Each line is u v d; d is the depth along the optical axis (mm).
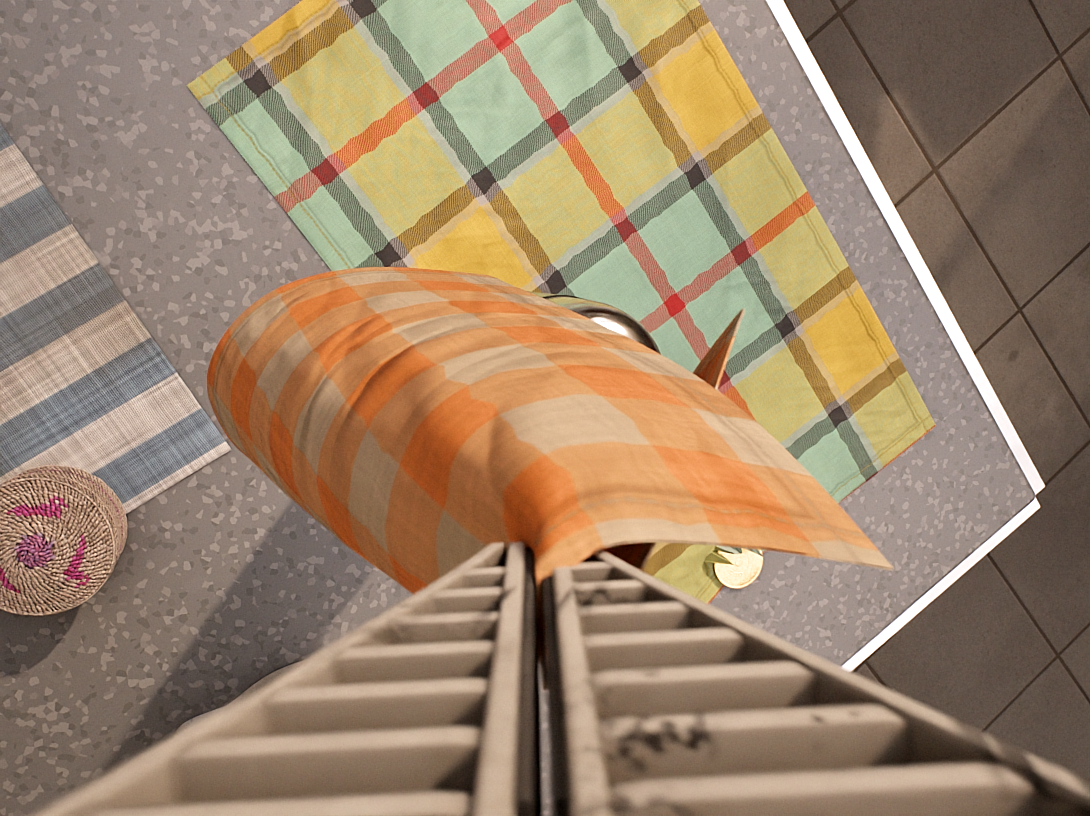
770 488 123
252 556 545
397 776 51
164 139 498
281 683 61
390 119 526
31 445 502
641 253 579
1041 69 1480
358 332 197
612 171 566
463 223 547
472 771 51
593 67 553
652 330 589
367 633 72
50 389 500
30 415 500
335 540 556
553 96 549
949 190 1469
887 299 633
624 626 75
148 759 50
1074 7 1478
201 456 527
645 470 111
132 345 508
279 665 559
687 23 564
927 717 51
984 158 1477
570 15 545
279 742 52
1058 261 1546
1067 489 1627
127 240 500
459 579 89
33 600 476
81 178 490
